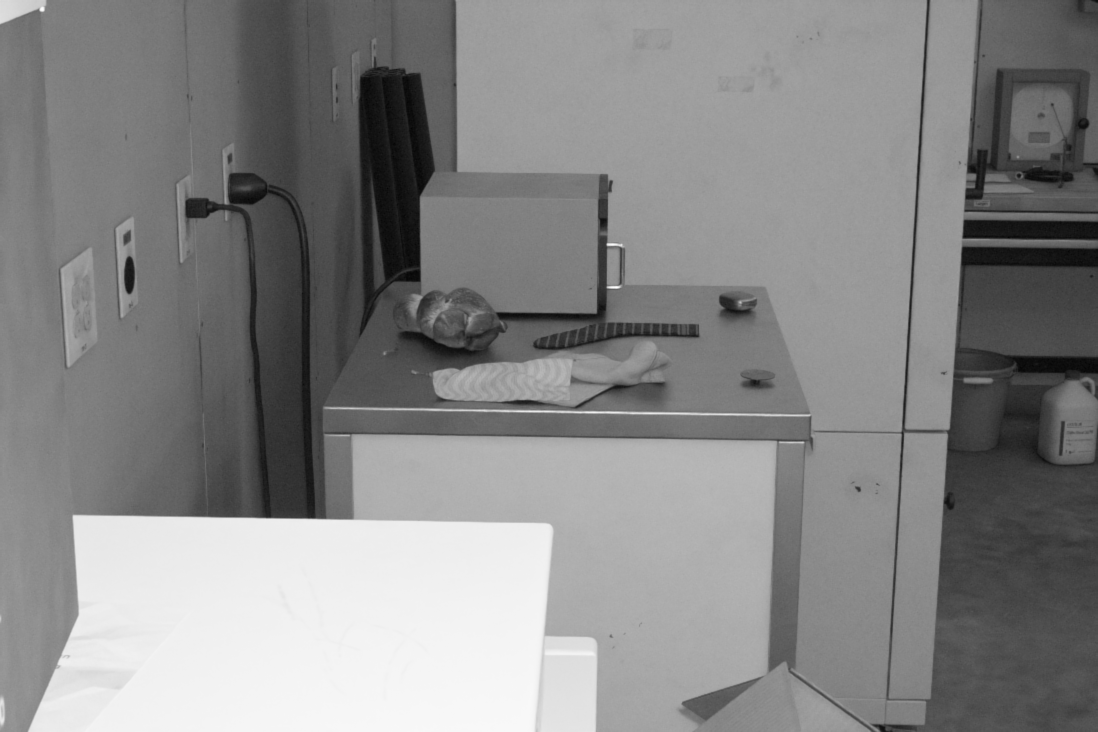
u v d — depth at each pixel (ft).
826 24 10.779
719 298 10.093
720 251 11.149
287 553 2.166
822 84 10.870
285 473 13.129
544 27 10.833
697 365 8.968
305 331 11.108
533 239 9.763
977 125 19.162
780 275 11.176
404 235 17.090
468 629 1.956
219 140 10.743
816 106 10.905
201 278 10.322
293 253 13.325
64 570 1.889
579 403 8.285
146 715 1.754
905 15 10.752
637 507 8.374
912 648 11.791
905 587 11.684
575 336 9.437
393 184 16.905
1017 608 14.749
